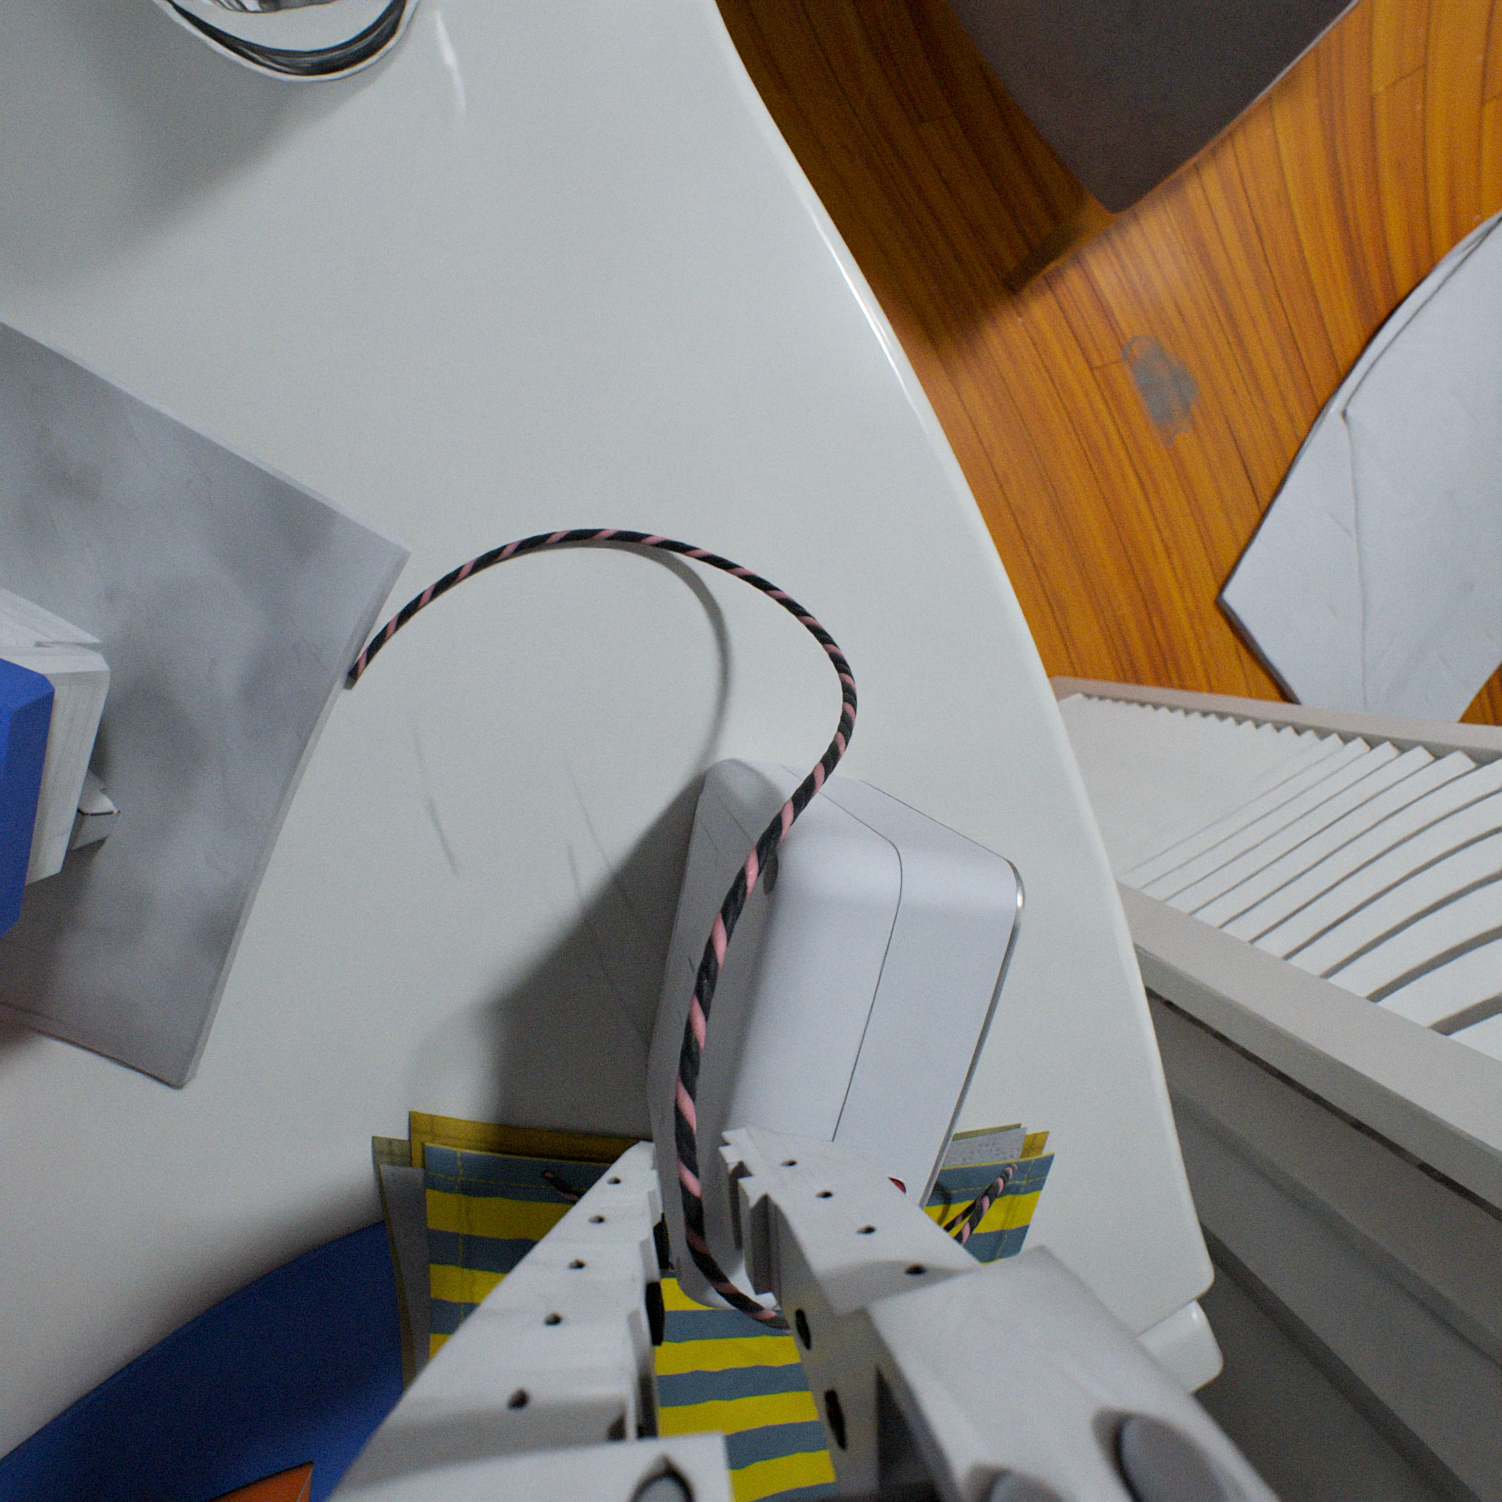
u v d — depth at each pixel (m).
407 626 0.182
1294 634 1.236
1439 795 0.445
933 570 0.202
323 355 0.170
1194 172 1.154
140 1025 0.168
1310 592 1.234
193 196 0.159
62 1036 0.165
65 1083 0.177
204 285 0.162
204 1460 0.191
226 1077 0.185
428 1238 0.190
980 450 1.145
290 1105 0.189
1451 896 0.363
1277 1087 0.393
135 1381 0.186
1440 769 0.478
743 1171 0.099
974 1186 0.222
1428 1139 0.250
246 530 0.162
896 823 0.139
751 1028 0.114
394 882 0.188
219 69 0.158
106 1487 0.188
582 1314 0.066
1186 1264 0.253
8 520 0.151
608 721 0.193
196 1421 0.190
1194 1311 0.263
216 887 0.169
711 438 0.189
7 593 0.151
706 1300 0.117
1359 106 1.192
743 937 0.124
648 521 0.189
